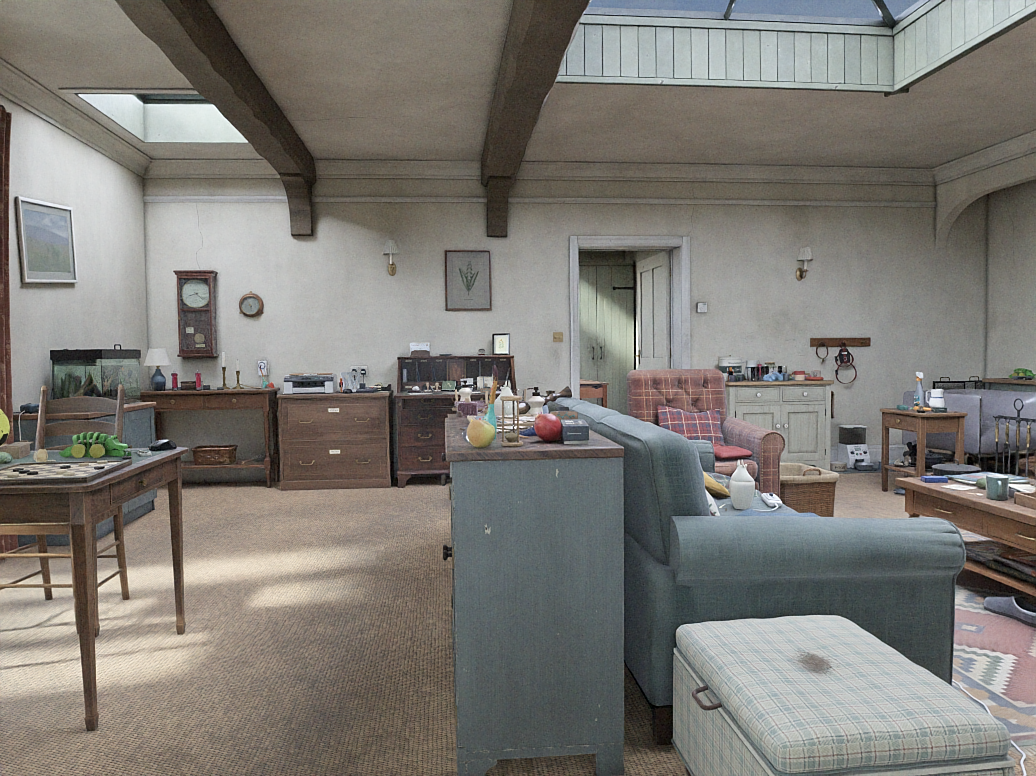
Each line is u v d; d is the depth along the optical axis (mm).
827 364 6888
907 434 5971
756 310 6799
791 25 4538
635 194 6643
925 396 5805
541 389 6647
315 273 6414
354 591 3416
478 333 6571
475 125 5391
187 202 6285
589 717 1886
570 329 6632
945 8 4124
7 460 2486
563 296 6626
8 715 2232
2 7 3402
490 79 4477
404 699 2338
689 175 6648
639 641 2064
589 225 6617
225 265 6340
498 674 1858
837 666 1537
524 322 6604
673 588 1966
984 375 7043
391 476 6185
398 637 2855
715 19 4497
